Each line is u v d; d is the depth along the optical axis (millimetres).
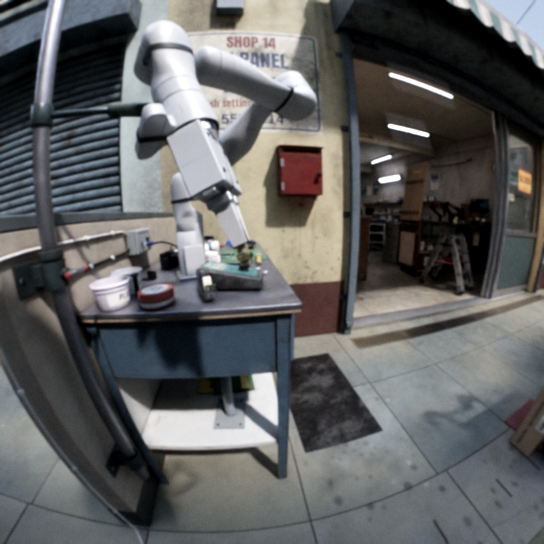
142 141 221
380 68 1990
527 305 1902
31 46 737
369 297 2581
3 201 1212
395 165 6279
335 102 1357
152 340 484
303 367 1419
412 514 480
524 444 525
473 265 3550
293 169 1348
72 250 430
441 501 490
